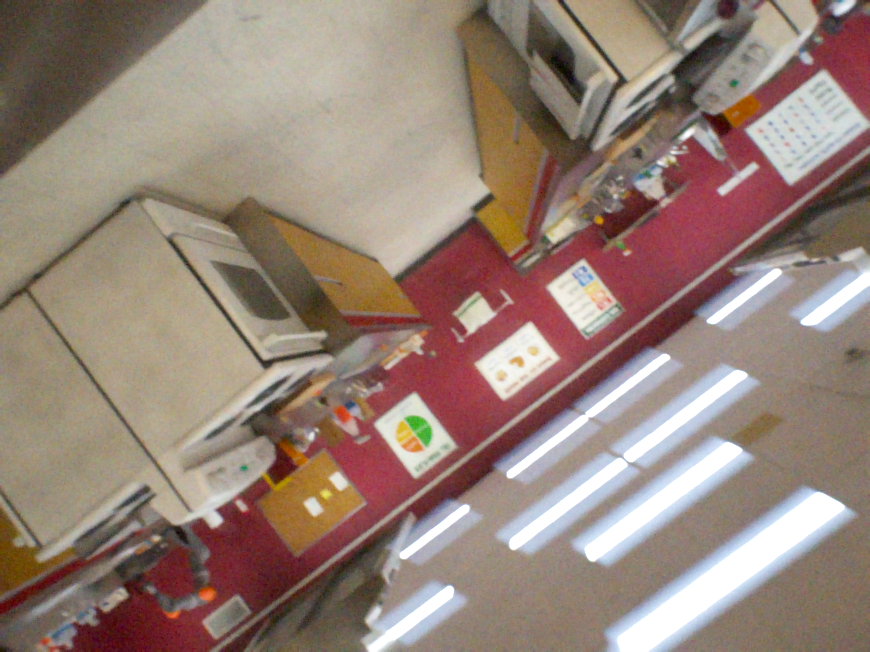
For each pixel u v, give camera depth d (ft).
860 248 7.666
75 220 7.959
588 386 26.842
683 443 14.787
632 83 7.809
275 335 8.257
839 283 17.290
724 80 8.999
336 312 10.651
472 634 13.442
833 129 25.987
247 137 9.028
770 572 8.490
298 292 10.694
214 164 9.058
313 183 12.135
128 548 16.599
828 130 26.001
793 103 26.089
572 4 7.854
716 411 15.146
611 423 20.732
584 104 8.596
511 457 27.011
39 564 14.113
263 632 10.477
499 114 11.789
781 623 7.521
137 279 8.287
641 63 7.802
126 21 1.664
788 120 26.110
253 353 8.240
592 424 22.367
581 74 8.547
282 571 27.877
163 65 6.632
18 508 8.442
